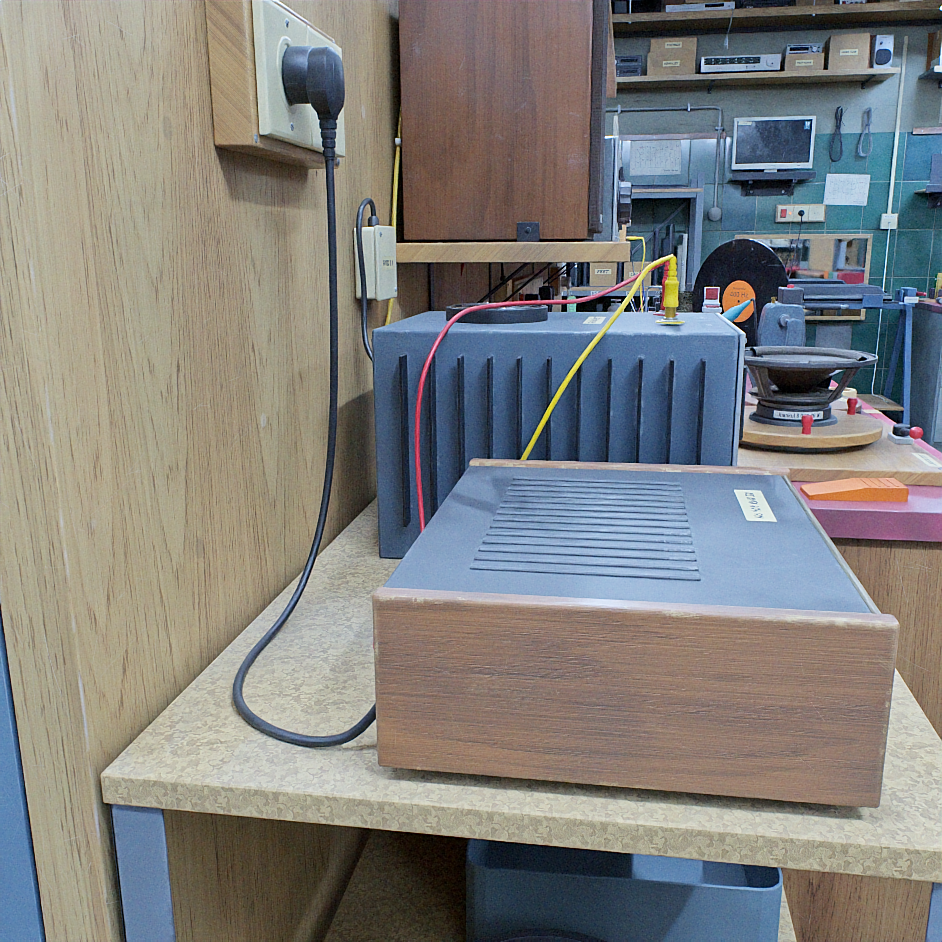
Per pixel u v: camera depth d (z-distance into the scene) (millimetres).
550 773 456
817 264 5492
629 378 741
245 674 586
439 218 1042
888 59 4951
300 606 707
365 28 930
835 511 1032
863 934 1161
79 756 482
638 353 736
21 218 417
